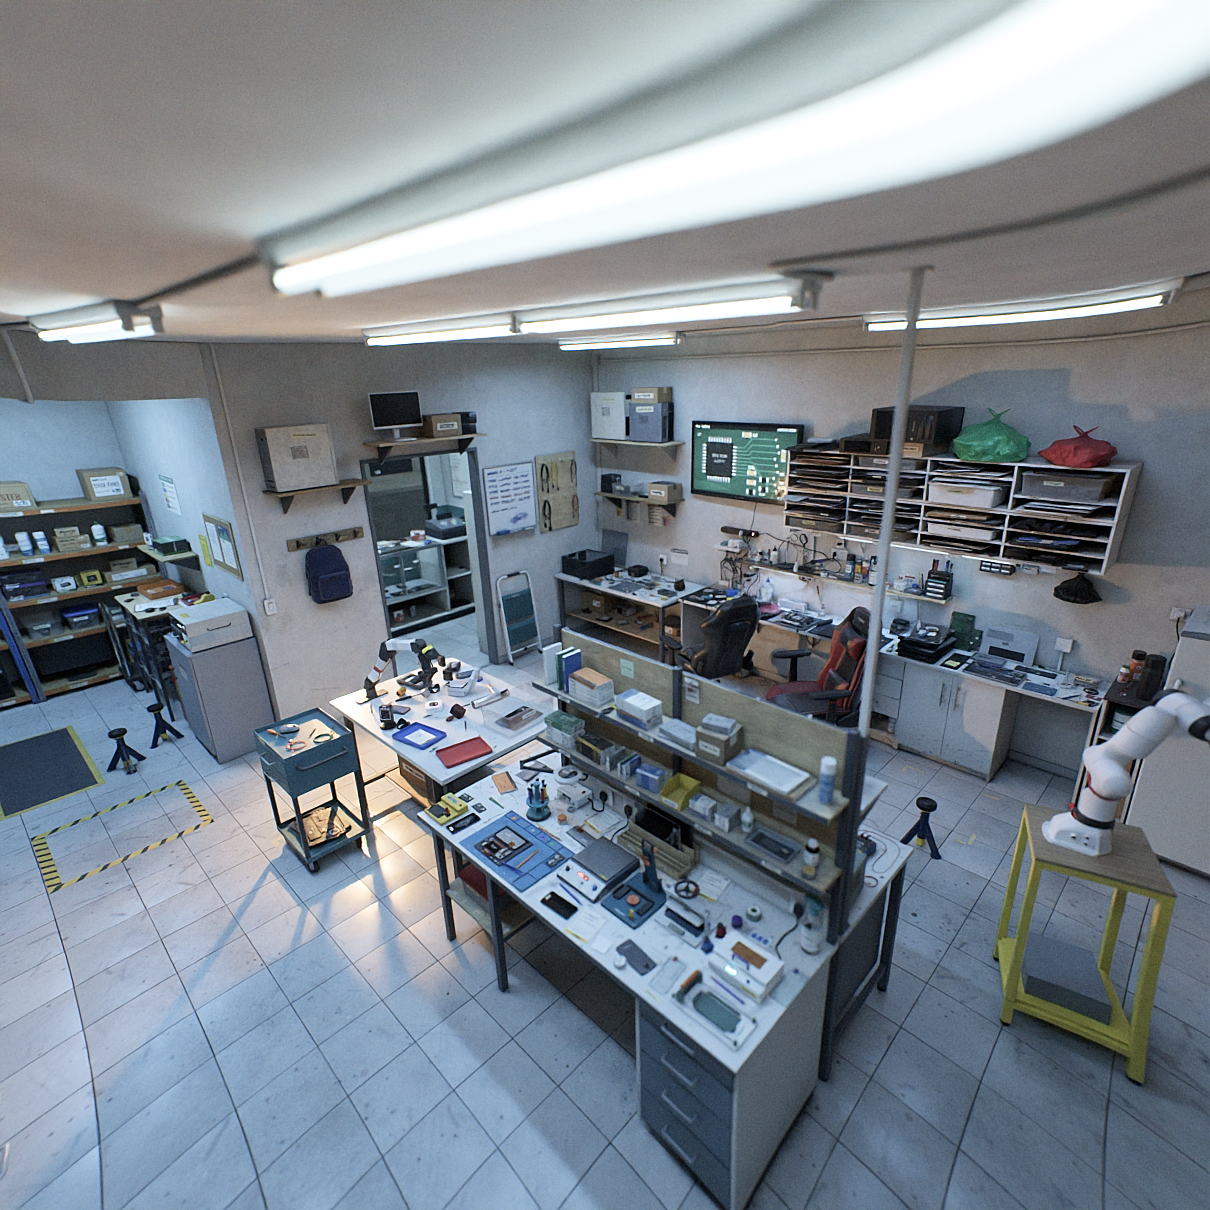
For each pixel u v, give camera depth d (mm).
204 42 497
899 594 4932
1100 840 2638
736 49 477
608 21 443
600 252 1311
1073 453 3792
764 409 5463
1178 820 3723
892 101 426
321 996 3170
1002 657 4645
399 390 5297
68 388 3867
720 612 4938
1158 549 3945
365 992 3181
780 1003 2190
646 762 2886
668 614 6838
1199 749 3572
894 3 416
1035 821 2846
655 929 2490
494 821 3100
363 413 5134
